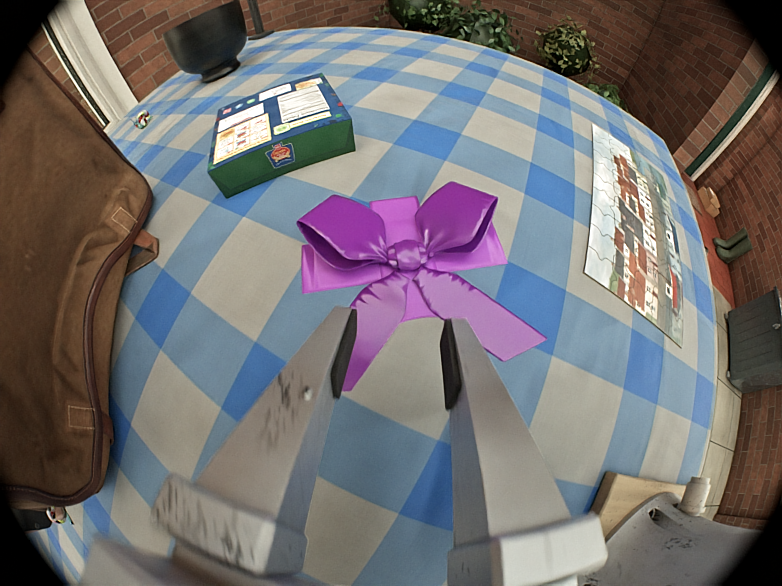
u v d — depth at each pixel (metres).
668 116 0.751
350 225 0.159
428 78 0.284
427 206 0.176
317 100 0.197
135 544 0.074
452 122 0.239
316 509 0.115
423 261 0.167
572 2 0.944
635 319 0.159
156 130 0.274
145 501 0.098
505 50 0.947
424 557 0.103
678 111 0.648
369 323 0.158
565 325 0.158
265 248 0.178
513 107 0.263
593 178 0.216
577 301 0.165
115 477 0.099
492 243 0.181
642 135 0.290
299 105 0.194
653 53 0.762
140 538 0.079
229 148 0.174
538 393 0.142
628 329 0.156
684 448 0.110
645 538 0.061
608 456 0.121
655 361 0.145
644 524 0.072
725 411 0.676
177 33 0.187
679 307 0.160
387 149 0.218
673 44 0.496
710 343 0.146
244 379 0.143
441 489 0.121
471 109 0.253
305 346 0.073
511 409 0.057
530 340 0.154
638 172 0.233
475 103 0.259
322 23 1.303
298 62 0.324
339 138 0.197
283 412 0.051
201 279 0.169
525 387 0.144
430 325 0.159
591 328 0.157
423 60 0.315
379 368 0.149
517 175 0.210
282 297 0.164
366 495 0.120
